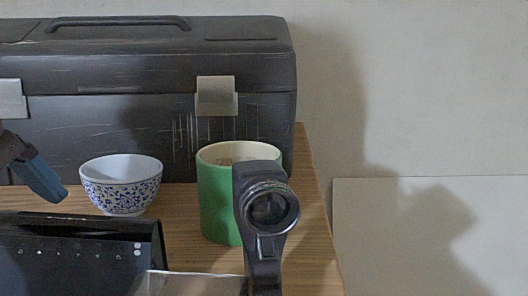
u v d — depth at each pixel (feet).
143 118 3.217
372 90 4.120
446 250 4.364
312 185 3.320
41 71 3.134
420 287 4.396
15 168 2.133
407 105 4.154
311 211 3.086
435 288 4.399
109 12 3.937
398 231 4.339
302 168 3.495
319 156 4.244
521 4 3.980
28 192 3.271
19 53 3.119
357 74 4.087
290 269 2.666
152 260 2.404
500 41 4.045
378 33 4.012
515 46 4.056
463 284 4.399
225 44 3.176
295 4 3.948
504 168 4.299
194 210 3.100
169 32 3.385
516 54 4.072
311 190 3.273
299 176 3.411
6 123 3.209
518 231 4.357
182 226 2.971
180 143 3.266
